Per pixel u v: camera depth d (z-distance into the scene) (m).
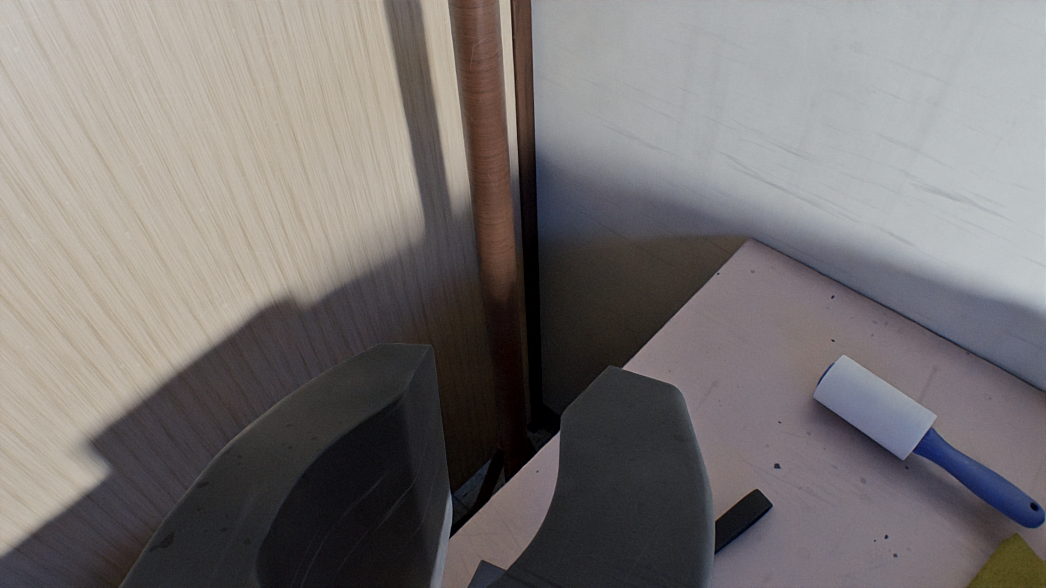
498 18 0.536
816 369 0.667
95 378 0.637
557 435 0.629
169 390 0.717
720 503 0.574
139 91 0.536
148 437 0.726
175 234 0.631
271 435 0.109
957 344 0.684
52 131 0.498
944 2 0.510
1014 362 0.645
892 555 0.532
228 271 0.701
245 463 0.102
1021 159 0.535
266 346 0.799
